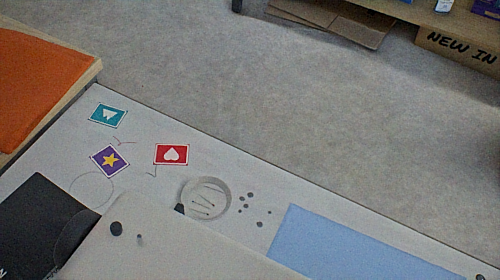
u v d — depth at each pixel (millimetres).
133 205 556
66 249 547
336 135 1954
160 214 550
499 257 1652
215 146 970
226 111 2020
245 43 2270
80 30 2306
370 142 1935
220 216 863
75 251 532
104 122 1000
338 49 2255
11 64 1082
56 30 2303
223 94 2077
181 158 949
